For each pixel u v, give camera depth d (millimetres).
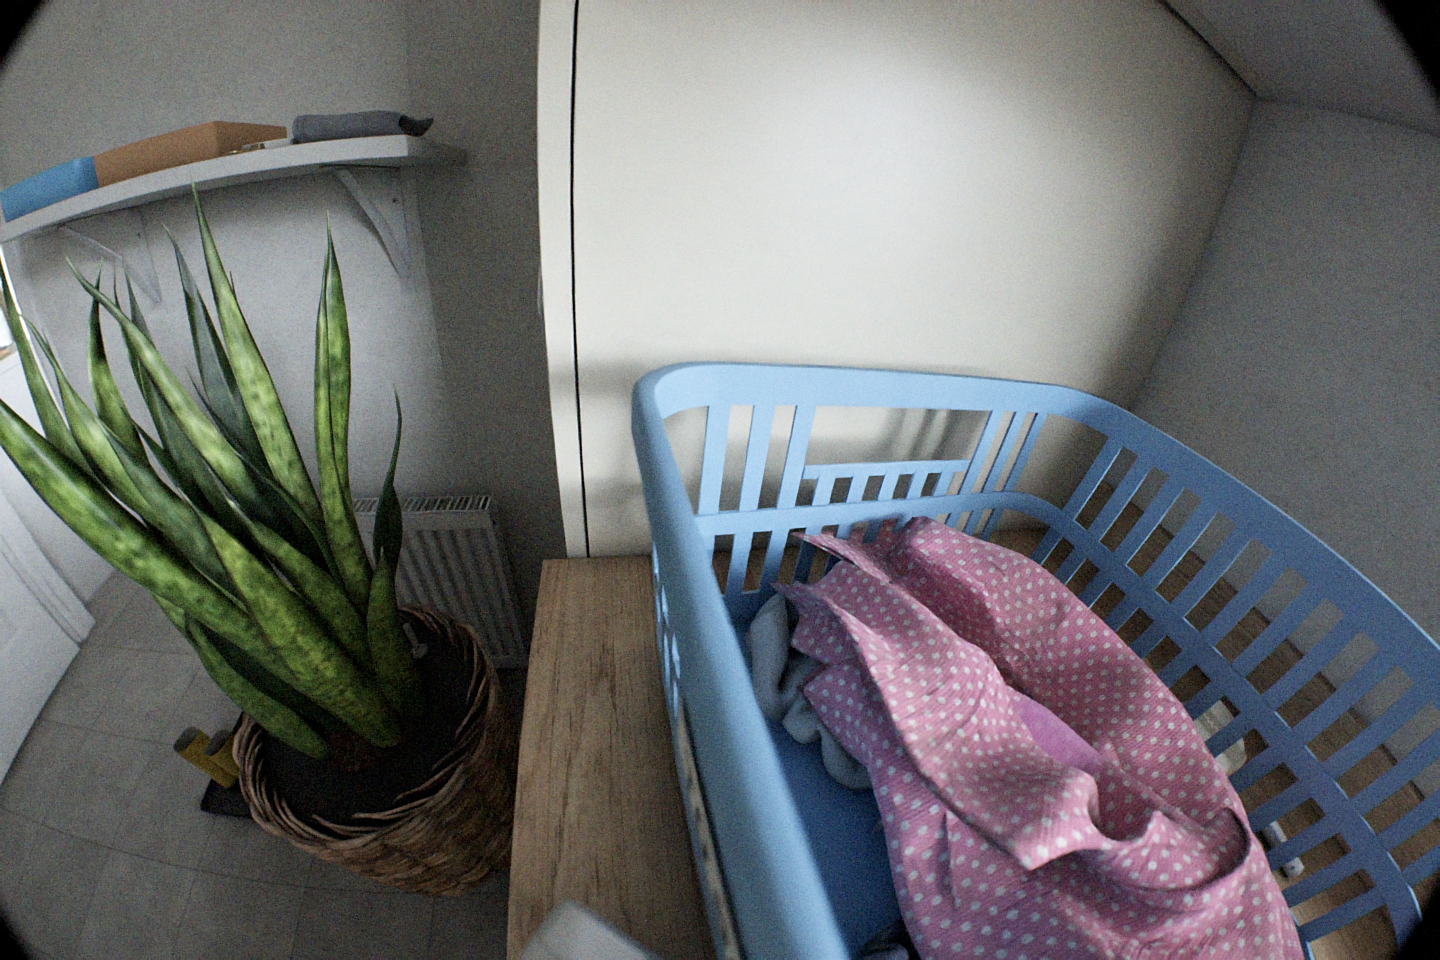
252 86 392
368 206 474
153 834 592
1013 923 119
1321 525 230
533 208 599
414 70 453
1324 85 141
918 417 357
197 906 527
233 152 321
